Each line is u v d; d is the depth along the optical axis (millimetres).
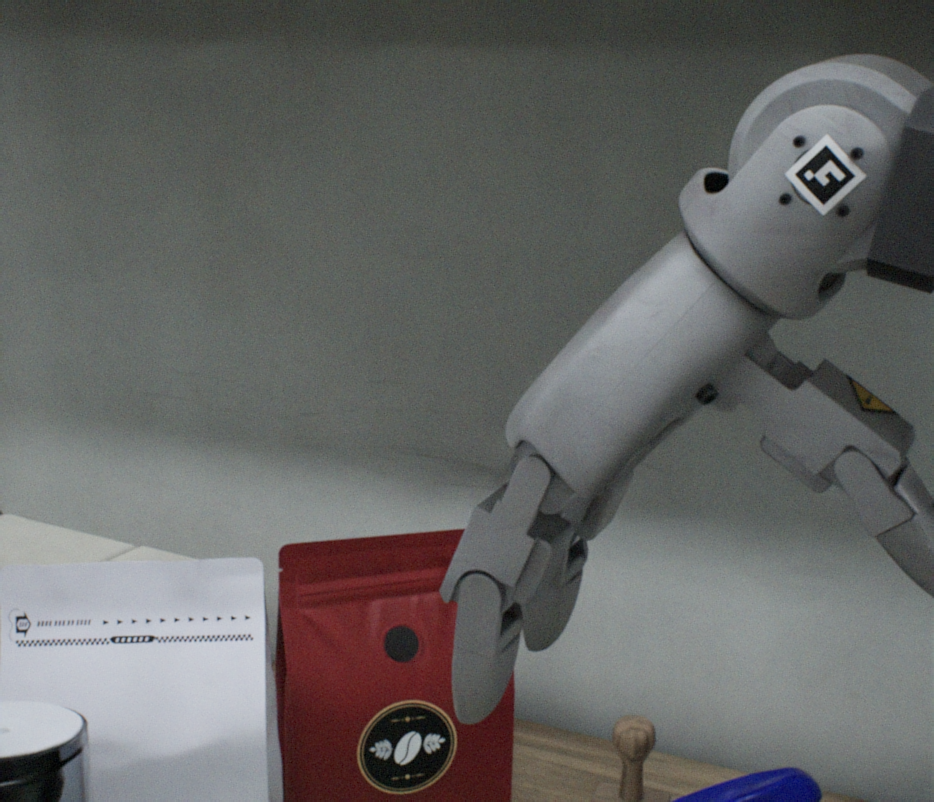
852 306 873
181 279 1087
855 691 923
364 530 1062
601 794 885
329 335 1040
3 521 1000
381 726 809
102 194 1103
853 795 939
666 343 419
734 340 420
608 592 985
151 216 1087
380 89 981
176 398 1113
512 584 454
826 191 392
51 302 1148
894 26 829
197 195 1065
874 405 438
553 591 517
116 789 737
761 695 952
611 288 938
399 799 823
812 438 430
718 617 954
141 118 1072
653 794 886
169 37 1046
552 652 1015
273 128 1024
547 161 939
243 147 1039
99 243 1114
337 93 996
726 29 871
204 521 1127
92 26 1074
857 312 872
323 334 1042
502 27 933
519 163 948
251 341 1071
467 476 1015
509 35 932
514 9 927
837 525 905
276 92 1017
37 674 734
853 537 902
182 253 1082
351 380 1040
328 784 809
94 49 1078
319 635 804
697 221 416
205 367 1095
